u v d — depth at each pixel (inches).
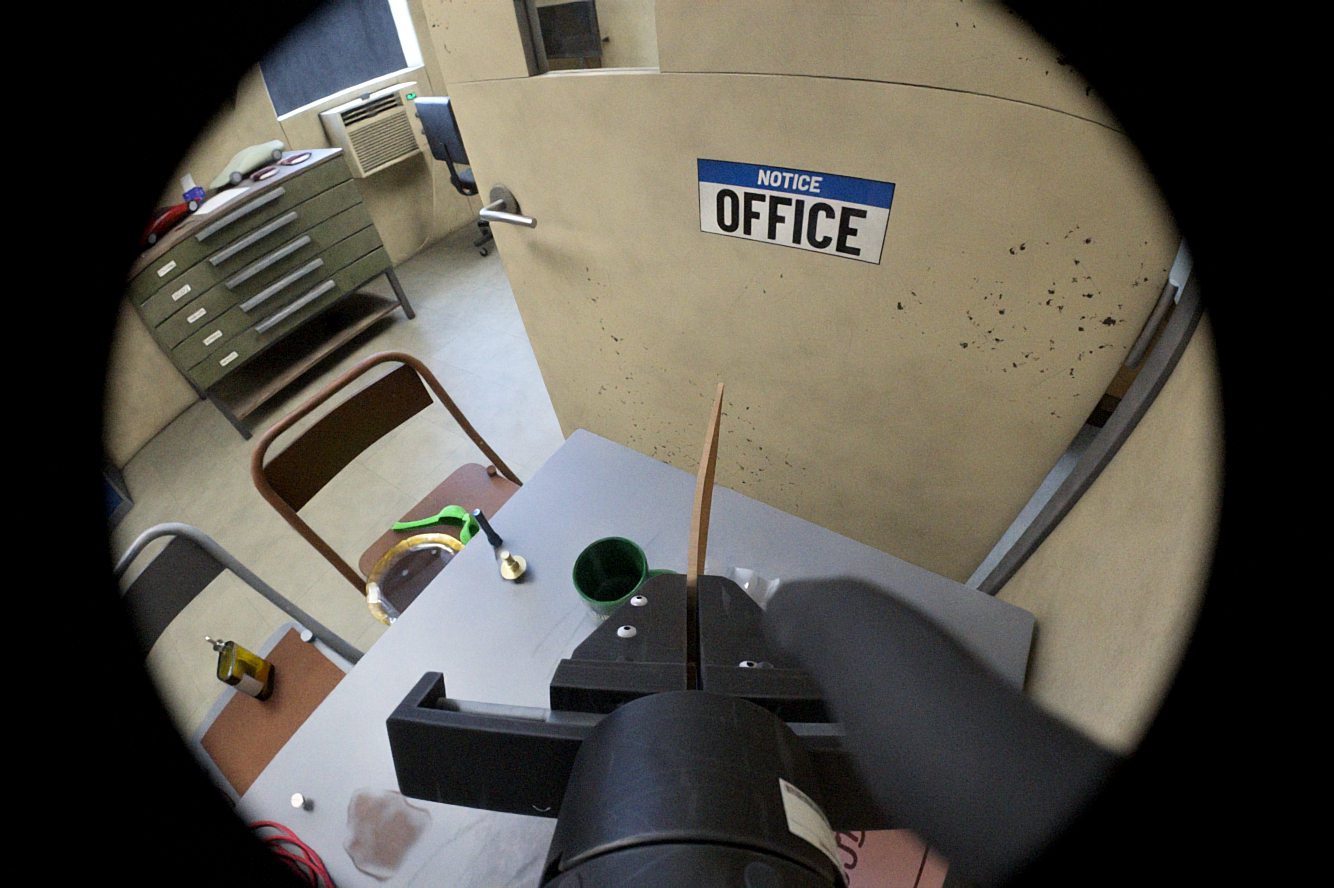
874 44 16.64
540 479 29.66
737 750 3.43
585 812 3.14
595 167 27.46
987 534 30.25
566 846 2.96
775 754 3.55
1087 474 21.18
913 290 22.69
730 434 37.51
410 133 103.57
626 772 3.31
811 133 20.30
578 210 30.38
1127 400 19.02
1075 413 21.95
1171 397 15.69
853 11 16.17
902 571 23.43
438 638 23.29
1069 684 16.15
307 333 93.98
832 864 2.87
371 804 18.23
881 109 18.18
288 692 31.93
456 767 4.37
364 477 70.93
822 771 4.16
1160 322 16.57
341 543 62.98
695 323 31.71
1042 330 20.44
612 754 3.58
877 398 28.08
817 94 19.05
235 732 29.80
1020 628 20.78
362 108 95.48
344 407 36.30
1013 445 25.10
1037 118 15.32
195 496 71.80
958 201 18.98
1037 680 19.02
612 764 3.46
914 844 13.78
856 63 17.46
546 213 31.98
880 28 16.13
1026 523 55.49
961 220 19.41
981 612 21.55
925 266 21.61
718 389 14.56
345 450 37.63
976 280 20.72
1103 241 16.69
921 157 18.62
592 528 26.89
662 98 22.61
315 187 74.28
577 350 40.76
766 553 24.86
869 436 30.32
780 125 20.75
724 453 39.57
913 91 17.10
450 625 23.72
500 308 100.02
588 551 21.87
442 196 124.76
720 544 25.46
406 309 99.33
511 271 38.23
